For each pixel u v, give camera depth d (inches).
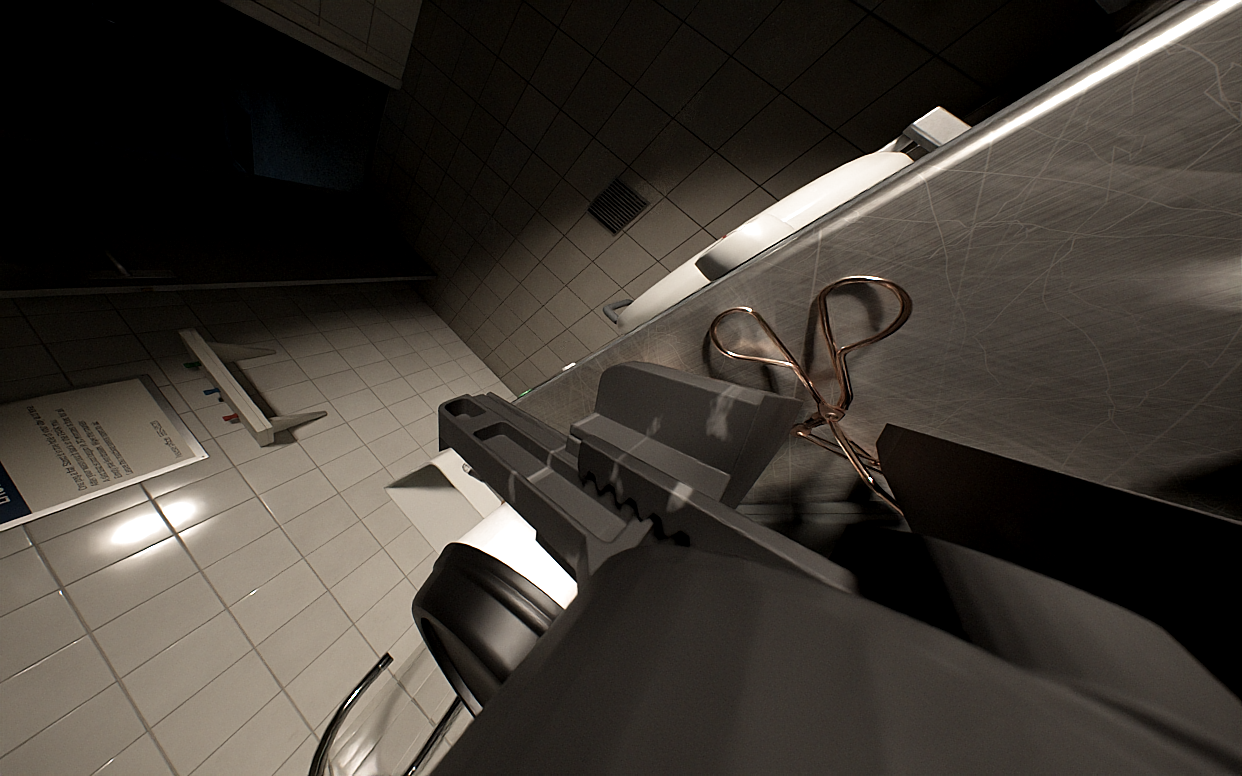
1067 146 2.36
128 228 36.82
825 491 4.40
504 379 69.50
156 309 41.93
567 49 36.52
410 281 73.87
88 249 33.25
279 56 66.11
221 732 24.84
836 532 4.08
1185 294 2.35
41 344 33.69
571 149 40.98
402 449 47.77
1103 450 2.87
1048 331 2.77
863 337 3.48
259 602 30.25
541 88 39.89
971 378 3.15
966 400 3.23
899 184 2.92
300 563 33.56
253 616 29.50
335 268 51.53
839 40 25.67
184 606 27.76
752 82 29.35
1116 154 2.27
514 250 53.03
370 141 61.50
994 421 3.19
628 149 37.33
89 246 33.47
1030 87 19.53
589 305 49.35
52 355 33.64
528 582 2.27
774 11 26.86
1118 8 10.59
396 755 22.63
